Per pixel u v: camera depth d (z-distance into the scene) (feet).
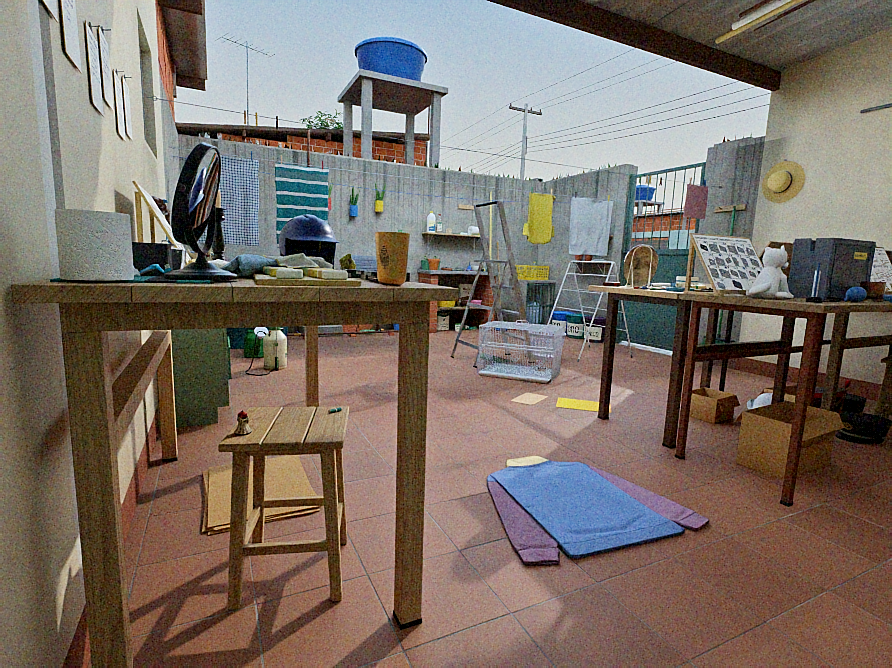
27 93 2.738
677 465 7.332
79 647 3.268
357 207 18.936
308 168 13.436
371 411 9.418
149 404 7.012
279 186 13.147
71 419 2.677
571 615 4.101
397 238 3.360
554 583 4.507
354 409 9.504
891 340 9.989
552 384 12.067
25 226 2.630
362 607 4.108
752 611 4.226
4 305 2.328
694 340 7.288
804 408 5.967
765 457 7.110
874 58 11.374
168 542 4.930
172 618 3.909
